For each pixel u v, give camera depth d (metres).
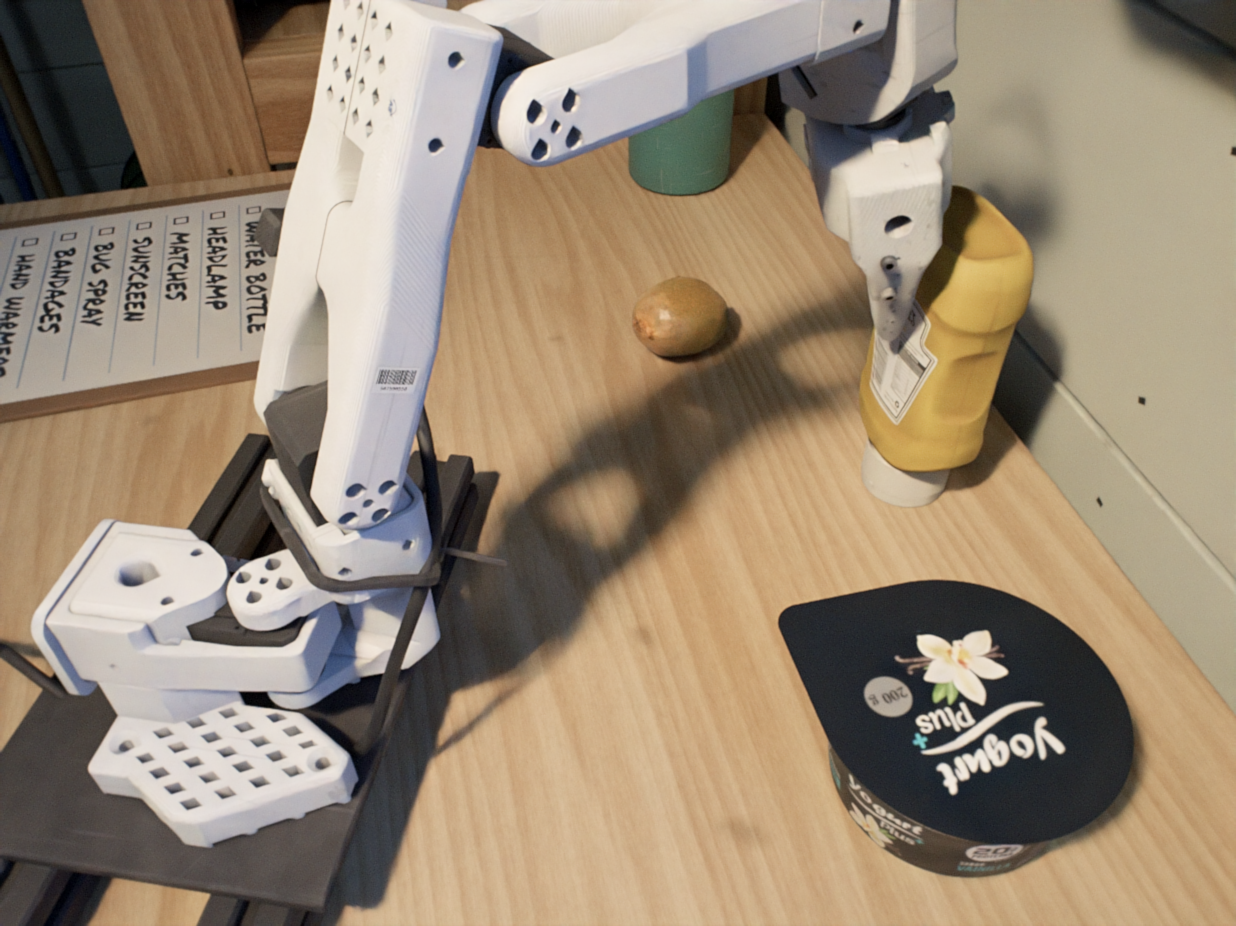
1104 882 0.369
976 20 0.559
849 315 0.624
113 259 0.677
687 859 0.378
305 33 0.755
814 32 0.296
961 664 0.366
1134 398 0.484
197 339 0.611
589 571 0.480
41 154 1.725
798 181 0.745
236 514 0.468
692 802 0.395
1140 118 0.449
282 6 0.796
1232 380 0.423
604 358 0.597
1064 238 0.516
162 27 0.694
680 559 0.484
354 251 0.263
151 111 0.729
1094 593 0.465
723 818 0.390
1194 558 0.462
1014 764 0.337
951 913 0.362
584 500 0.514
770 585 0.472
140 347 0.606
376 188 0.252
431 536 0.334
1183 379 0.450
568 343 0.608
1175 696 0.425
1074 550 0.484
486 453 0.540
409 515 0.315
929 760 0.339
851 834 0.384
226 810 0.338
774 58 0.293
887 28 0.322
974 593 0.389
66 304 0.640
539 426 0.555
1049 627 0.377
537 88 0.253
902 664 0.366
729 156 0.737
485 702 0.429
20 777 0.366
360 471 0.287
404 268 0.260
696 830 0.386
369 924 0.363
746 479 0.523
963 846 0.333
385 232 0.254
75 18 1.746
